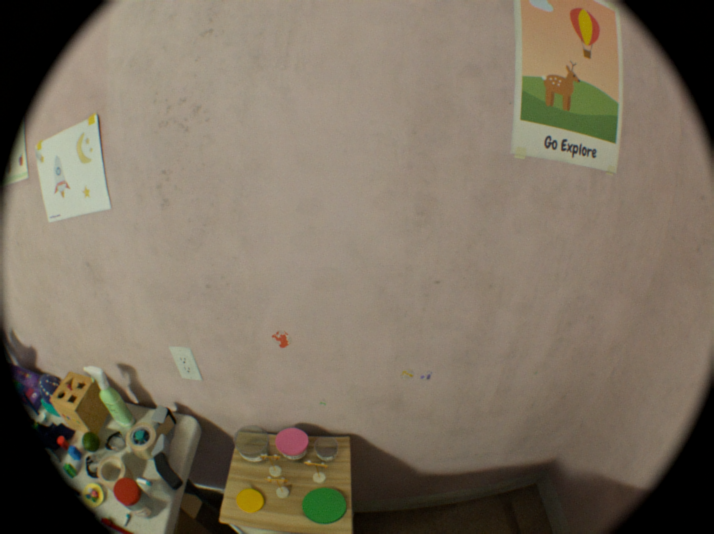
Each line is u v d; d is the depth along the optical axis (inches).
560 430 39.25
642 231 25.06
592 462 33.60
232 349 28.87
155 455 24.74
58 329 27.97
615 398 32.33
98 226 22.78
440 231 24.54
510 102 20.22
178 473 25.02
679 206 22.46
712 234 17.65
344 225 24.07
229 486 26.56
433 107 20.50
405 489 43.14
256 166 21.84
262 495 26.19
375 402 32.53
